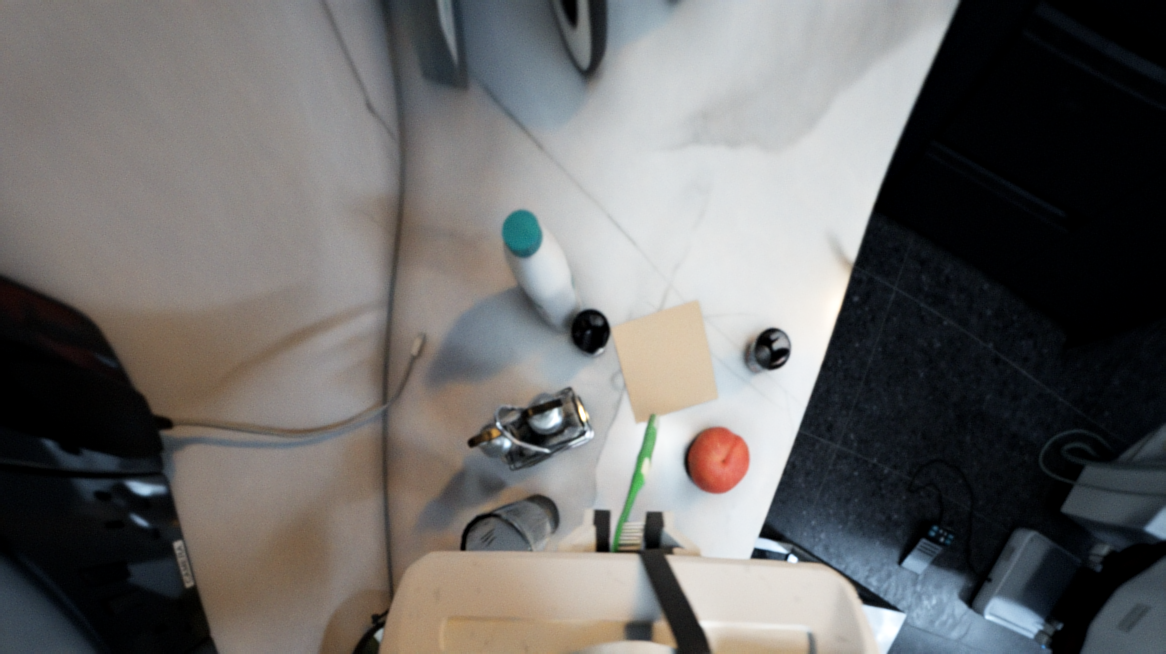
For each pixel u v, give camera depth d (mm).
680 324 403
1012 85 529
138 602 187
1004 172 622
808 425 1242
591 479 505
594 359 427
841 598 138
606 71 265
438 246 348
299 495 344
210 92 174
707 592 139
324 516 393
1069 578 1405
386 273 348
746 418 460
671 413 459
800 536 1460
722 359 424
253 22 187
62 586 151
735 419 461
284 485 318
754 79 267
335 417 363
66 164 142
